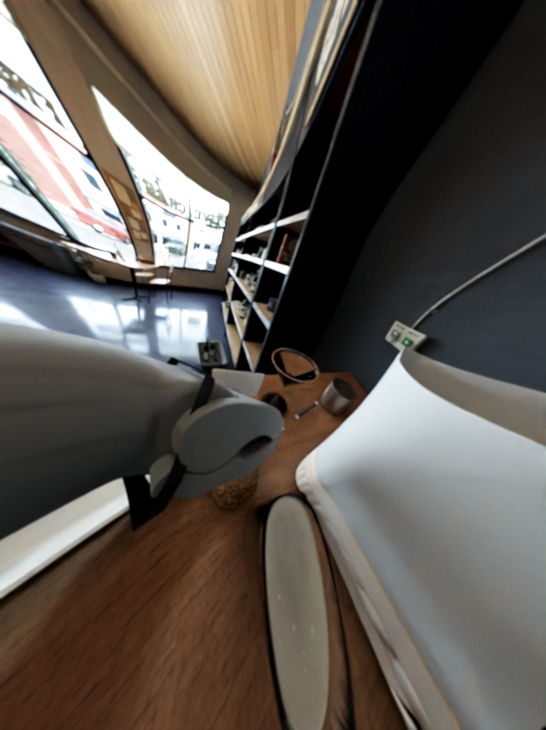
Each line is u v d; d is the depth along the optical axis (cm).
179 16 151.4
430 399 7.7
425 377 22.7
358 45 47.3
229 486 17.3
